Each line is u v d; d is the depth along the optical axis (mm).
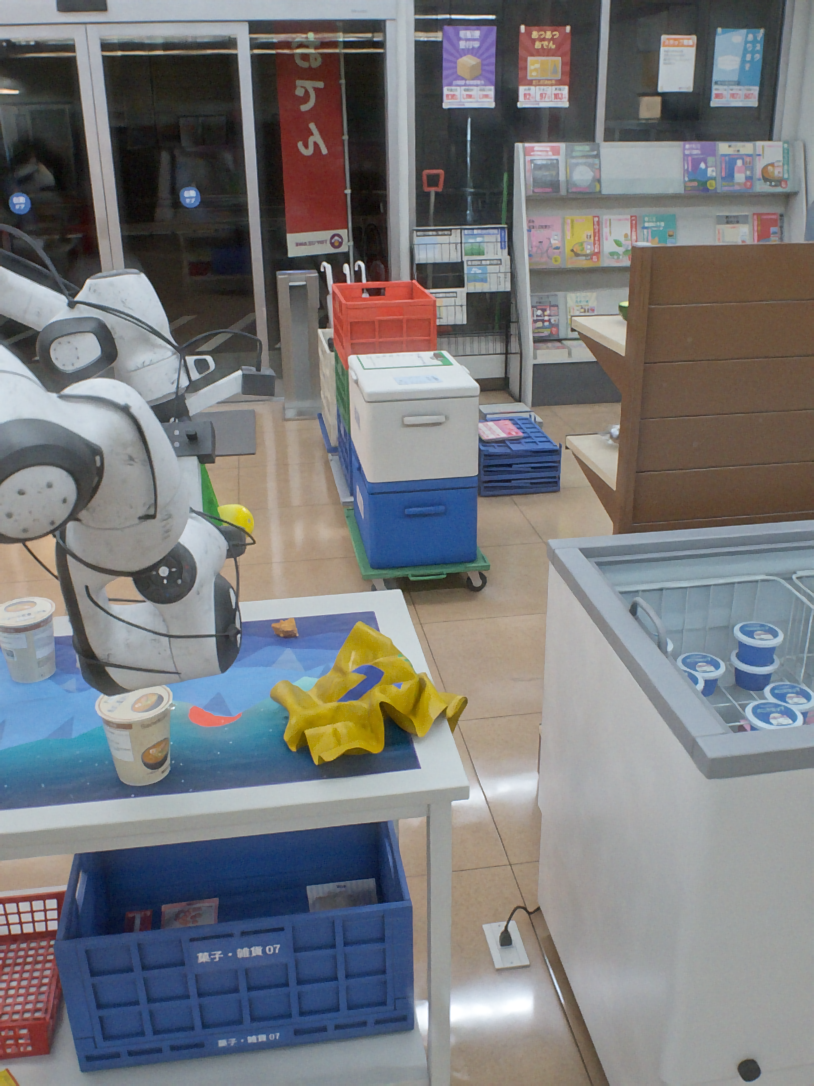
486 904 2118
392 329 3901
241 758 1342
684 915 1255
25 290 1415
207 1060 1557
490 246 5859
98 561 940
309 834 1852
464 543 3466
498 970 1949
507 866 2227
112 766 1329
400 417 3258
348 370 3928
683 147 5794
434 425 3286
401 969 1544
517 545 3931
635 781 1393
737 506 1860
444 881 1364
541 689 2927
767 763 1161
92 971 1465
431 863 1349
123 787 1286
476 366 6185
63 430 763
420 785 1284
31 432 735
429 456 3325
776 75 5823
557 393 5847
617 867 1496
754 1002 1318
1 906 1877
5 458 719
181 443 1216
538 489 4467
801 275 1707
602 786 1541
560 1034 1805
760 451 1824
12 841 1211
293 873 1881
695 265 1671
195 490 1225
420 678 1440
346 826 1858
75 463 759
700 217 5999
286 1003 1546
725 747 1160
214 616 1089
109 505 871
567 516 4213
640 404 1733
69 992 1463
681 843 1243
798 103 5866
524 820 2375
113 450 838
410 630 1680
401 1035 1598
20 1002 1660
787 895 1250
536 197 5699
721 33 5690
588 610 1549
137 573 958
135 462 857
